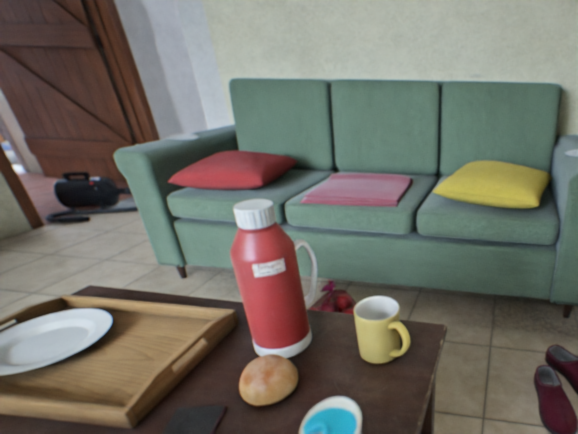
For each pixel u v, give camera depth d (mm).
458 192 1405
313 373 676
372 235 1522
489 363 1326
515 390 1216
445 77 1920
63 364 675
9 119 3257
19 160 3428
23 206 2257
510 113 1690
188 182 1529
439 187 1426
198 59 2079
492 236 1406
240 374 671
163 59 3058
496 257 1459
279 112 1853
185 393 630
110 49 2742
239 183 1524
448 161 1818
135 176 1525
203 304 862
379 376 672
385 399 626
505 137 1728
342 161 1902
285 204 1507
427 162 1836
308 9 1880
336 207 1466
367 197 1495
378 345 677
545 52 1800
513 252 1439
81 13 2645
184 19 1997
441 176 1955
